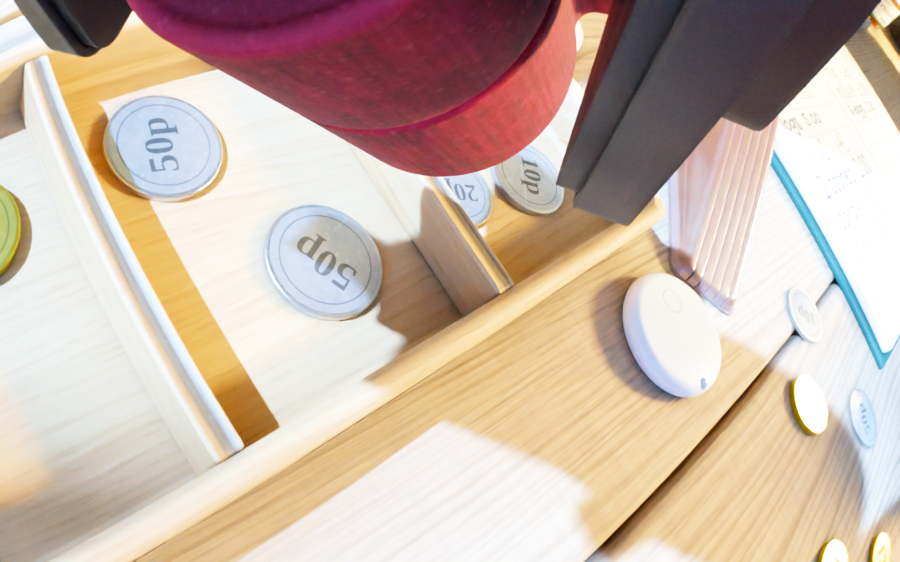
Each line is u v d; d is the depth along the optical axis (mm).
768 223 285
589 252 176
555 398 179
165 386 111
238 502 126
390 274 161
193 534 118
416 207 163
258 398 131
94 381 115
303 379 138
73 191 113
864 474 249
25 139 125
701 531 185
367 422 148
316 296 146
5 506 94
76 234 118
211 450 108
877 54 663
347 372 144
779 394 235
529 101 75
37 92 115
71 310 118
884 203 374
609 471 177
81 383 114
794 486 218
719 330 230
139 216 134
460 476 154
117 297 112
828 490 229
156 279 130
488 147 81
